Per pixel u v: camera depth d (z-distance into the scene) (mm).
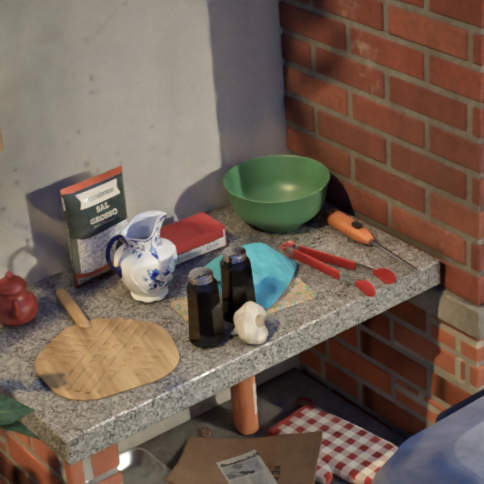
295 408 2870
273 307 2359
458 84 2293
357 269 2441
